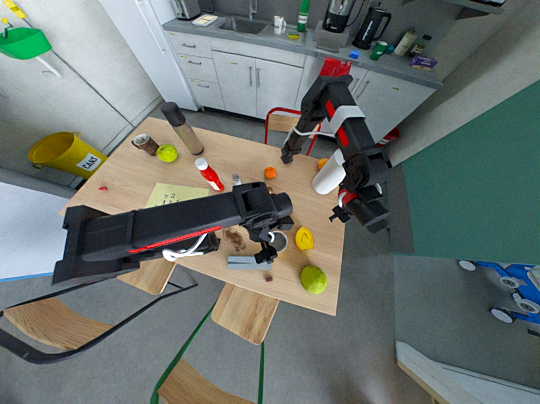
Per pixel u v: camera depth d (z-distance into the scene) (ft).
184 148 2.337
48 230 1.903
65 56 3.350
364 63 3.051
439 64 3.653
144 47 3.990
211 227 0.586
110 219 0.460
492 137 2.467
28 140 3.208
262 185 0.732
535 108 2.015
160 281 2.292
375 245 4.193
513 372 3.000
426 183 3.572
